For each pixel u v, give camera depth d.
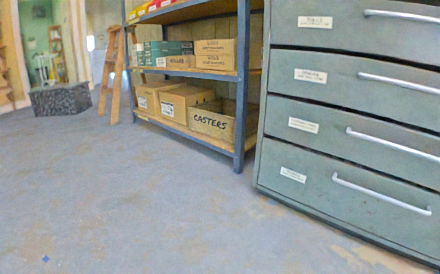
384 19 0.348
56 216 0.701
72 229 0.652
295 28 0.521
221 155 1.216
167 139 1.436
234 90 1.465
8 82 2.350
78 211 0.746
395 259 0.469
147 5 1.203
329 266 0.513
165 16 1.287
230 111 1.420
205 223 0.729
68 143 1.377
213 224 0.724
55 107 2.048
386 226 0.474
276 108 0.657
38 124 1.826
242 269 0.544
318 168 0.609
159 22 1.540
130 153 1.242
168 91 1.428
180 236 0.670
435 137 0.334
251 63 0.980
